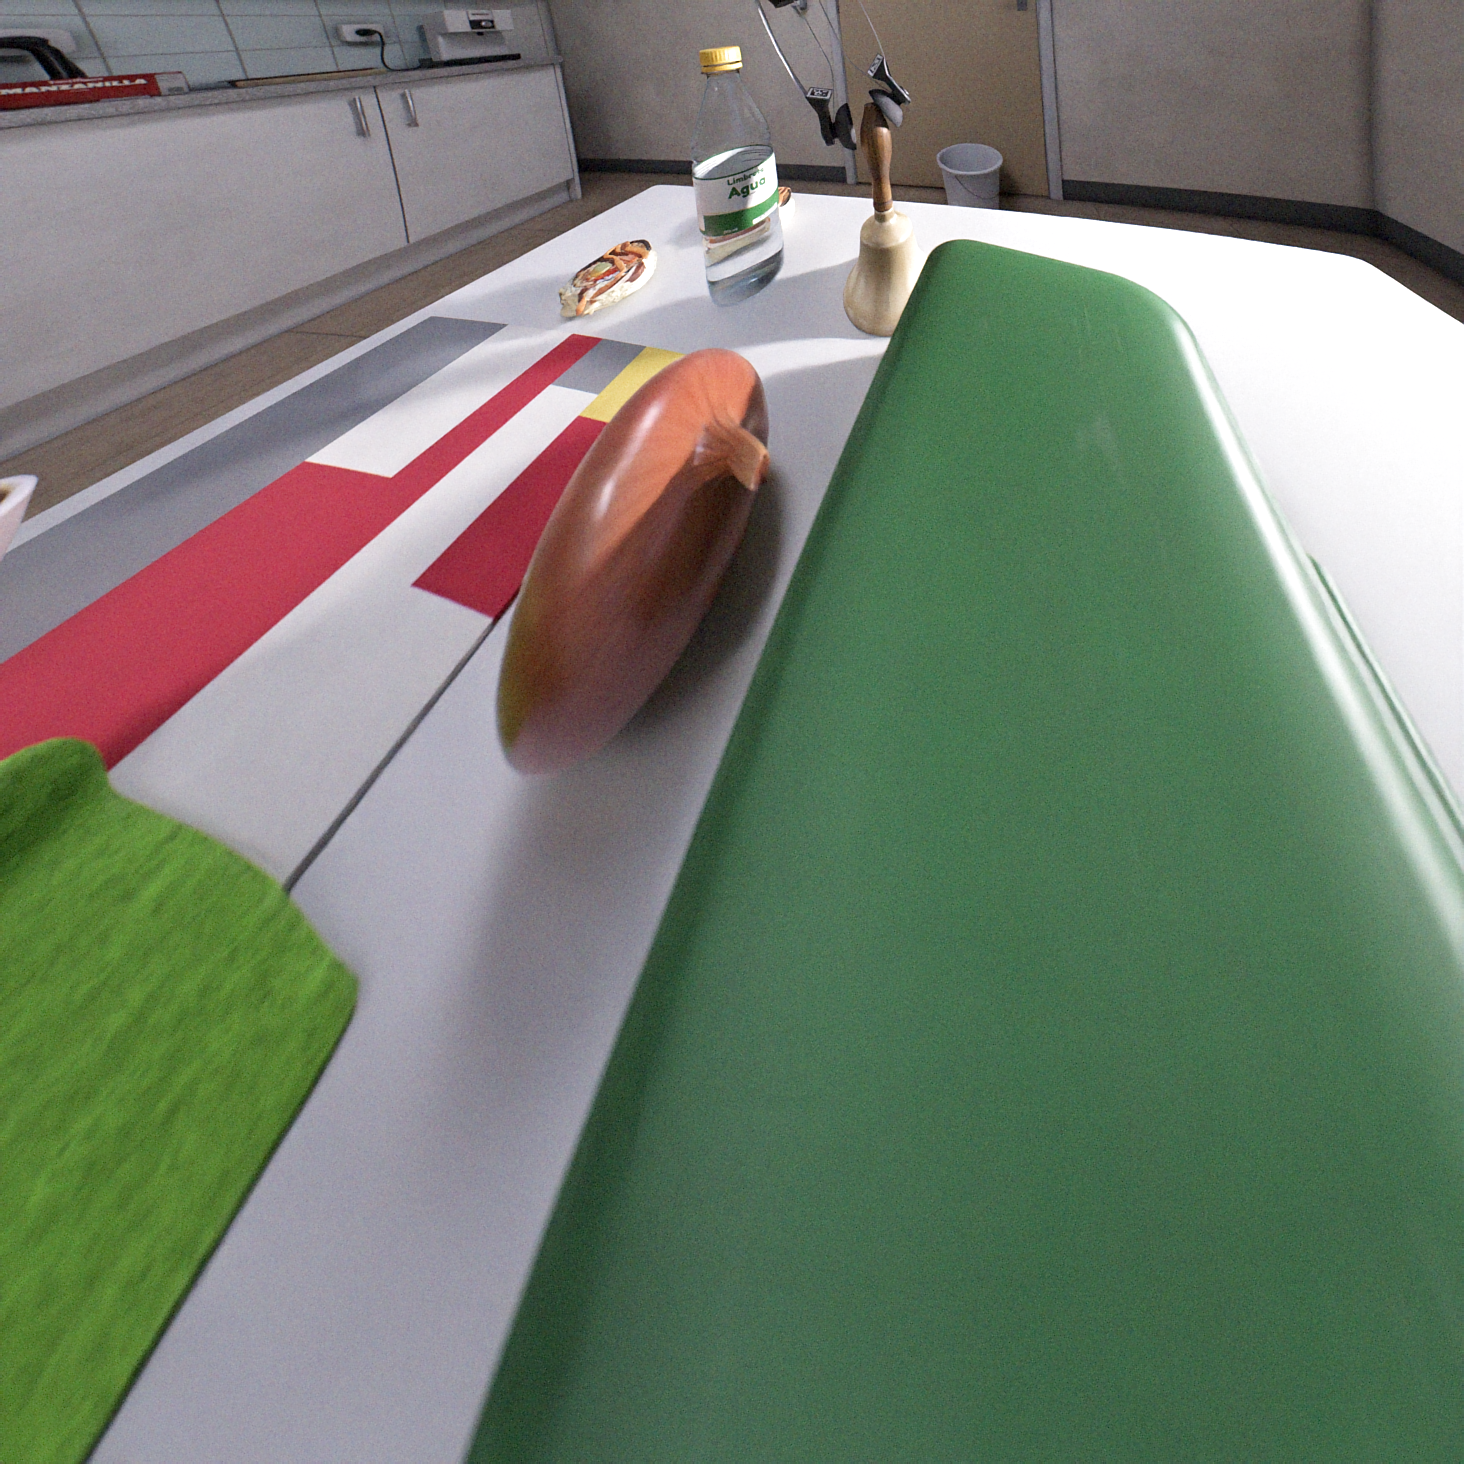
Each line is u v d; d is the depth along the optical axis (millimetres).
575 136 2503
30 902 143
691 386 155
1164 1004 70
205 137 1295
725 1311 64
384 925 124
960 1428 61
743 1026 72
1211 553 101
